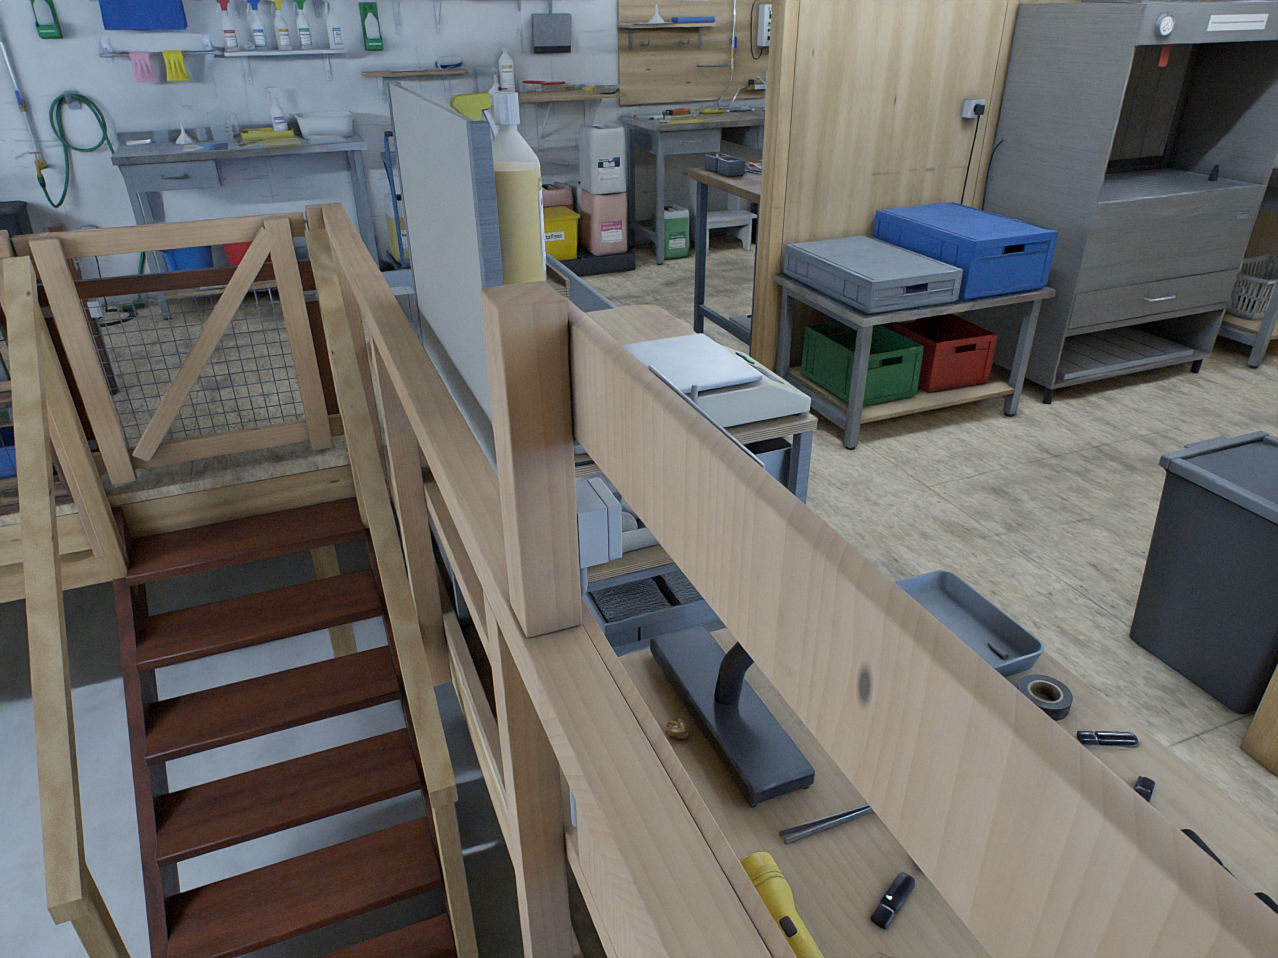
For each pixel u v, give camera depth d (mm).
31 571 2286
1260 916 278
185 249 4916
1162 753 1008
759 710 1031
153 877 2731
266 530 3324
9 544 3131
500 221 1316
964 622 1216
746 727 1007
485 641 1744
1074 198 3462
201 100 4966
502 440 861
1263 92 3622
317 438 3324
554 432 845
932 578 1270
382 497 2584
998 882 374
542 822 1299
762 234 3642
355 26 5085
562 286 1381
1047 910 349
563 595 939
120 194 5024
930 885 862
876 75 3445
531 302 781
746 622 564
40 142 4777
